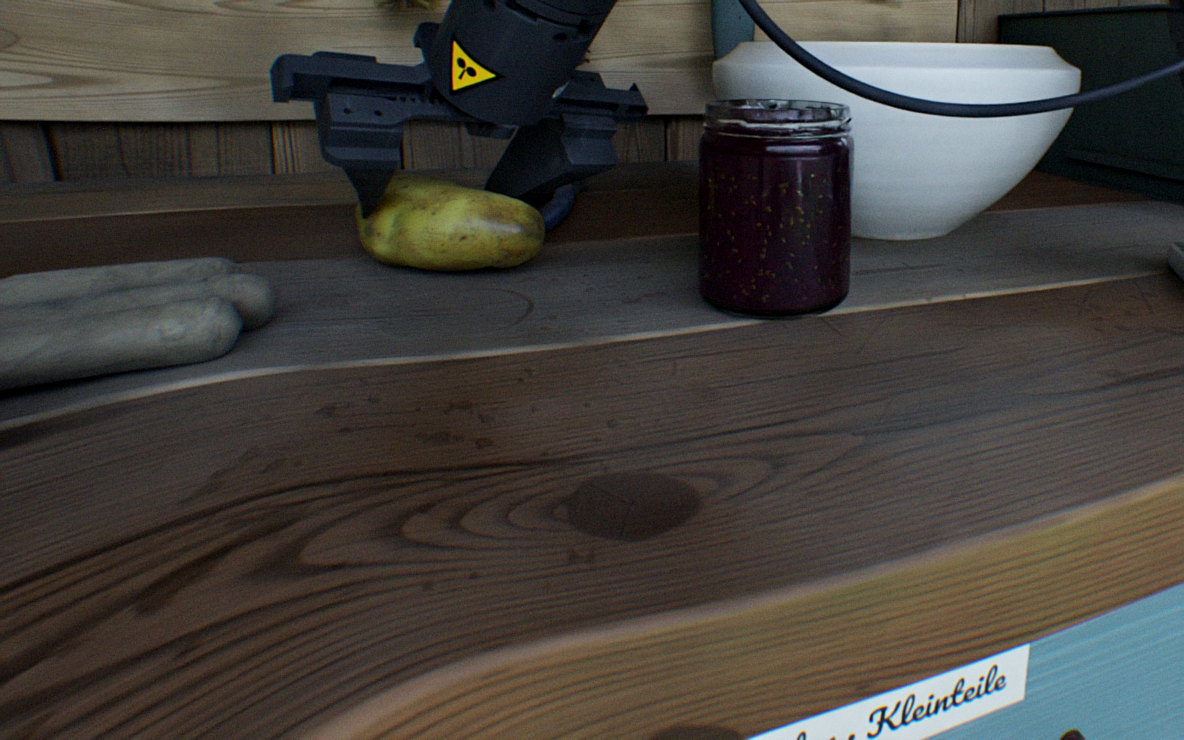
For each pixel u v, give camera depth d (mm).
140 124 577
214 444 194
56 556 166
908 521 174
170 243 387
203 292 254
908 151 373
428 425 209
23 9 538
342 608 138
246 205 483
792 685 152
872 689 160
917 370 259
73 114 550
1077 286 360
